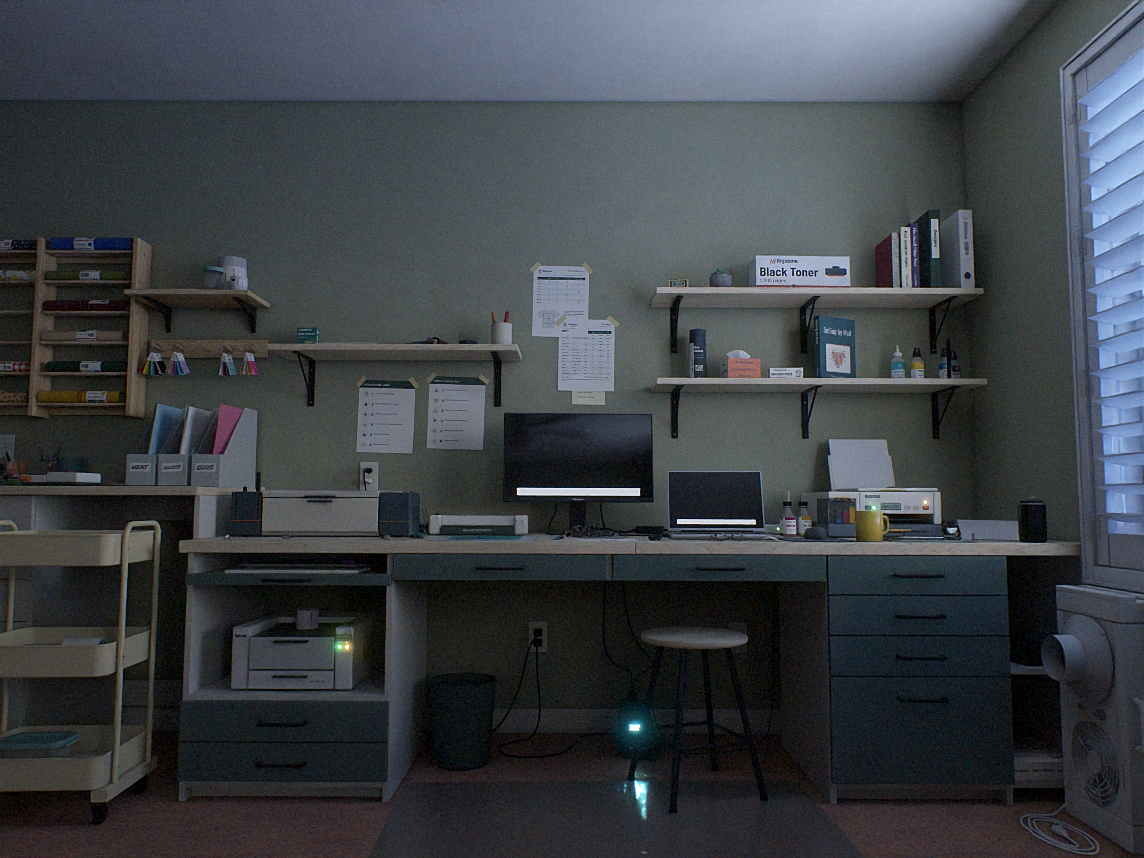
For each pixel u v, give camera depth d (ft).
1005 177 9.881
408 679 8.868
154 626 8.199
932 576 7.914
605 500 9.943
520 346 10.774
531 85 10.622
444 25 9.291
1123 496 7.723
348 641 8.170
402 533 8.974
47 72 10.337
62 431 10.702
